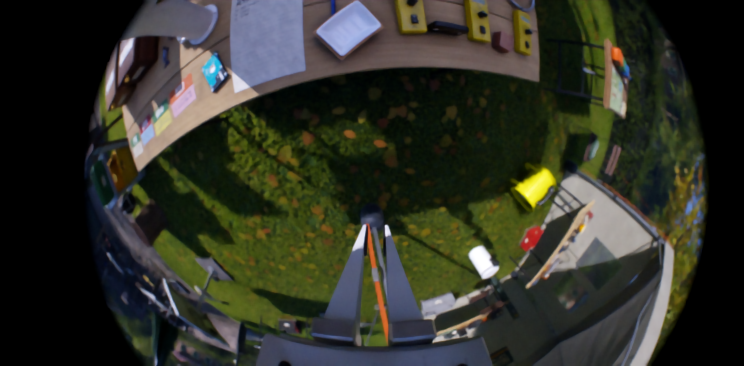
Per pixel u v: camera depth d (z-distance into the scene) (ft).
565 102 4.492
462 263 7.830
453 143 4.422
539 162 5.749
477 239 7.016
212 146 2.861
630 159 5.242
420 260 6.828
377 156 4.137
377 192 4.737
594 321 3.394
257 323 8.407
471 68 1.328
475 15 0.971
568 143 5.705
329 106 3.330
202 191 3.220
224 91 0.910
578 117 5.028
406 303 0.288
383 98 3.562
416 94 3.660
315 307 7.558
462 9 1.001
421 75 3.451
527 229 8.078
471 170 5.014
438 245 6.606
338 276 6.314
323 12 0.852
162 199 2.672
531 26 1.100
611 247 3.713
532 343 6.235
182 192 2.993
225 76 0.835
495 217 6.531
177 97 0.675
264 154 3.396
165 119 0.684
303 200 4.216
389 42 1.105
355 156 4.096
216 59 0.714
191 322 1.905
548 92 4.198
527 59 1.330
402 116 3.793
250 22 0.684
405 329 0.226
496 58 1.299
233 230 4.144
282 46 0.910
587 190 5.317
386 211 5.039
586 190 5.379
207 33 0.519
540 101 4.300
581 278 5.266
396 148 4.230
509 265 10.479
